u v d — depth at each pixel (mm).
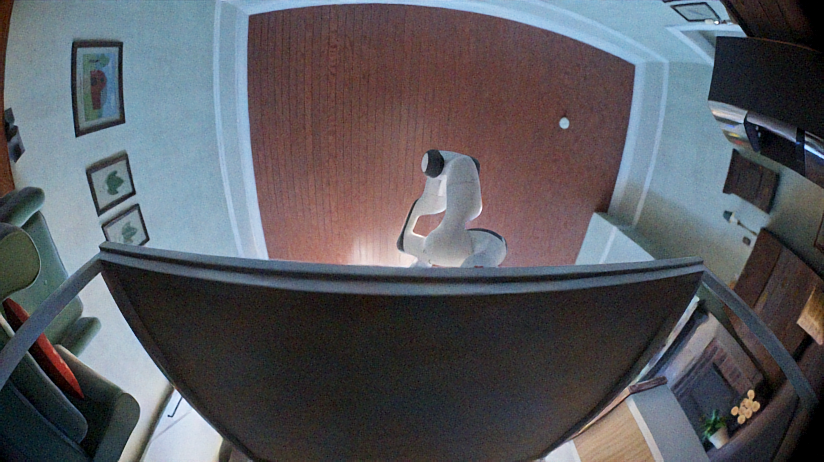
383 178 3130
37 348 227
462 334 454
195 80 1786
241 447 805
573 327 468
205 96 1986
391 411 586
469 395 560
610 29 1813
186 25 1440
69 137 692
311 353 474
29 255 231
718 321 1147
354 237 3460
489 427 675
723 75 393
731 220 1249
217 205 2427
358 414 595
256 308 423
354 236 3454
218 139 2317
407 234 1167
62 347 477
